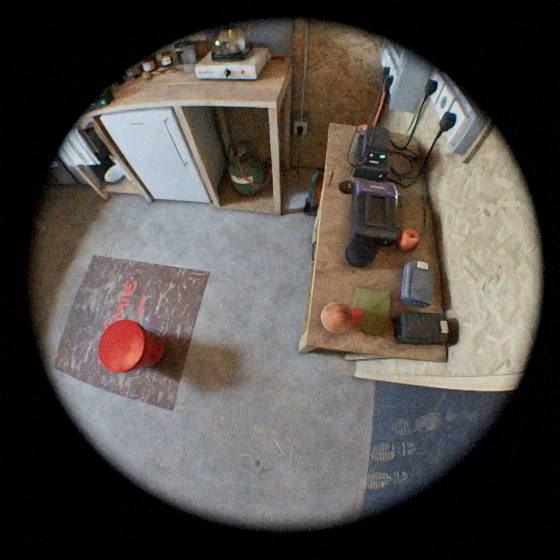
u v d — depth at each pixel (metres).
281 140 1.703
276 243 1.641
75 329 1.393
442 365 0.559
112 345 1.087
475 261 0.495
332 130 0.868
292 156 1.831
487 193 0.466
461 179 0.570
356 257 0.593
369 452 1.139
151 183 1.585
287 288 1.509
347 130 0.869
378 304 0.586
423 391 1.256
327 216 0.705
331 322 0.515
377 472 1.095
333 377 1.299
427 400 1.235
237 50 0.917
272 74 1.039
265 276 1.543
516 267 0.370
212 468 1.110
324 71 1.195
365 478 1.084
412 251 0.657
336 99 1.345
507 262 0.396
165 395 1.254
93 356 1.328
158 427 1.186
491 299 0.430
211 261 1.588
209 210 1.757
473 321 0.475
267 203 1.743
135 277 1.541
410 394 1.252
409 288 0.576
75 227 1.722
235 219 1.723
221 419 1.212
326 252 0.656
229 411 1.229
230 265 1.570
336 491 1.063
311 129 1.578
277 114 1.003
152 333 1.289
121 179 1.721
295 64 1.181
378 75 1.156
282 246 1.632
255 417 1.218
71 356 1.321
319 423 1.205
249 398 1.257
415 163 0.801
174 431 1.181
